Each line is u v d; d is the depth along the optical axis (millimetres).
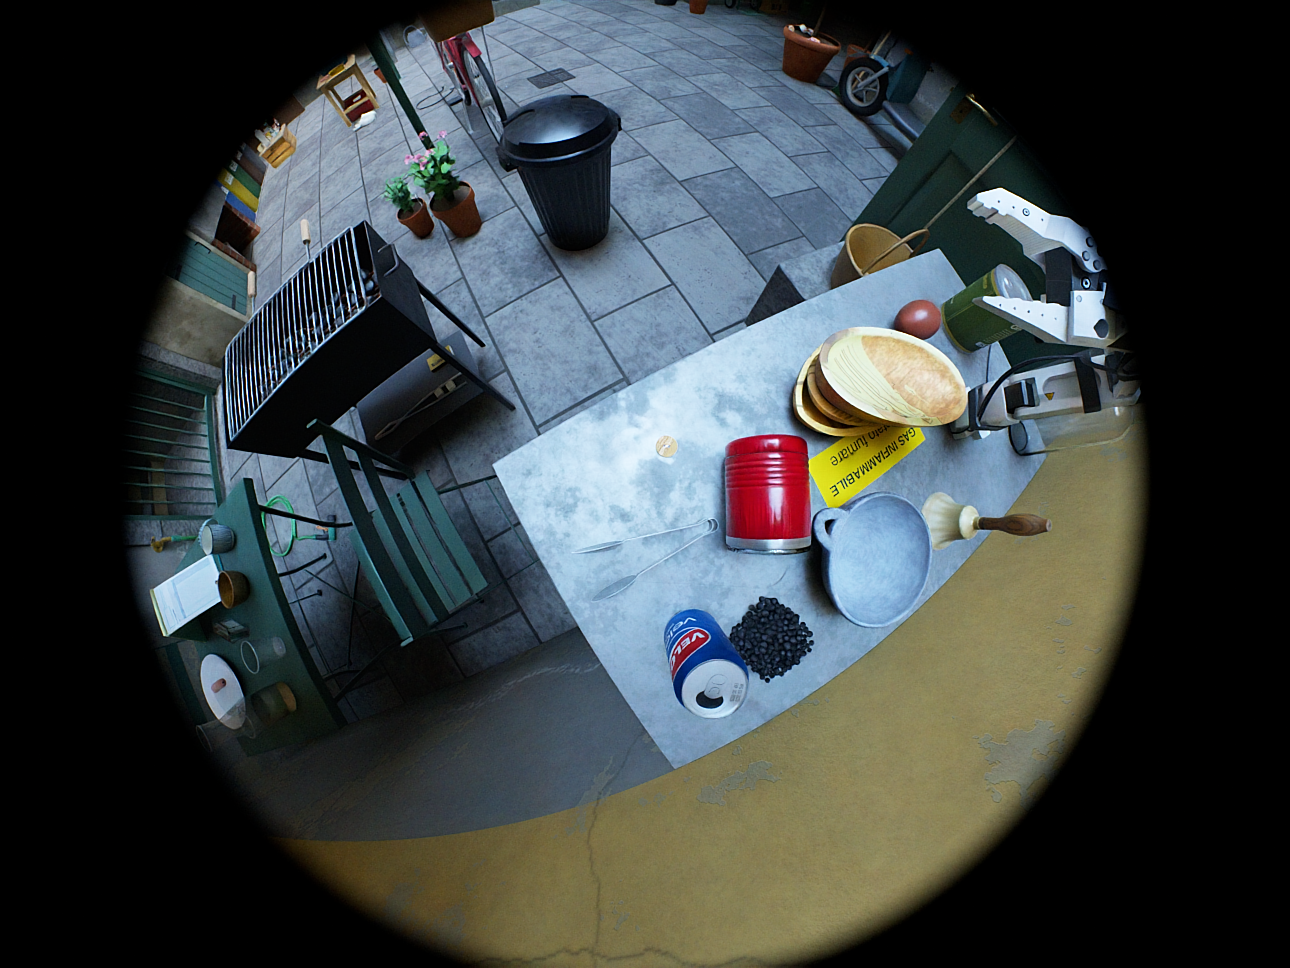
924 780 151
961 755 146
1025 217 82
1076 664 118
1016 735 122
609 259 1329
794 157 1402
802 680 330
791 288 923
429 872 231
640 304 1308
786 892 128
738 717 327
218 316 1060
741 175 1380
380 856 262
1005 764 112
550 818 306
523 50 1554
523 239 1343
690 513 346
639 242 1338
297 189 1447
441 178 979
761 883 144
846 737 242
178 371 964
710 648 231
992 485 347
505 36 1605
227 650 484
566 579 340
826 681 329
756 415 354
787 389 356
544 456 351
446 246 1346
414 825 338
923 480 348
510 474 349
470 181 1386
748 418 353
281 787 551
